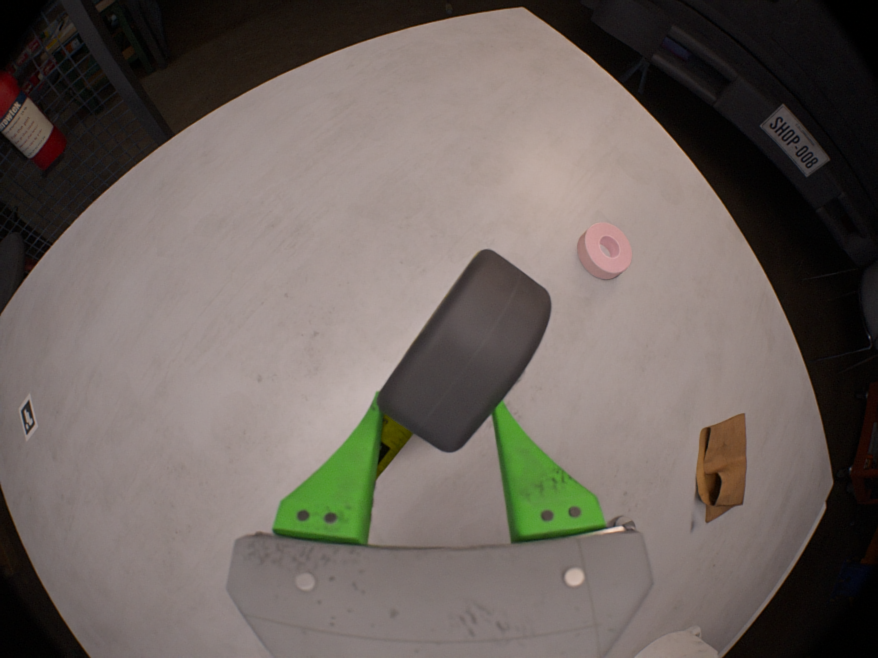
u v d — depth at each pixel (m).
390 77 0.481
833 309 1.427
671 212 0.469
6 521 0.671
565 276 0.424
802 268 1.446
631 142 0.495
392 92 0.473
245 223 0.407
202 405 0.353
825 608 0.872
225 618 0.289
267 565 0.079
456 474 0.363
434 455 0.366
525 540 0.100
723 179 1.492
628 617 0.064
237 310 0.382
